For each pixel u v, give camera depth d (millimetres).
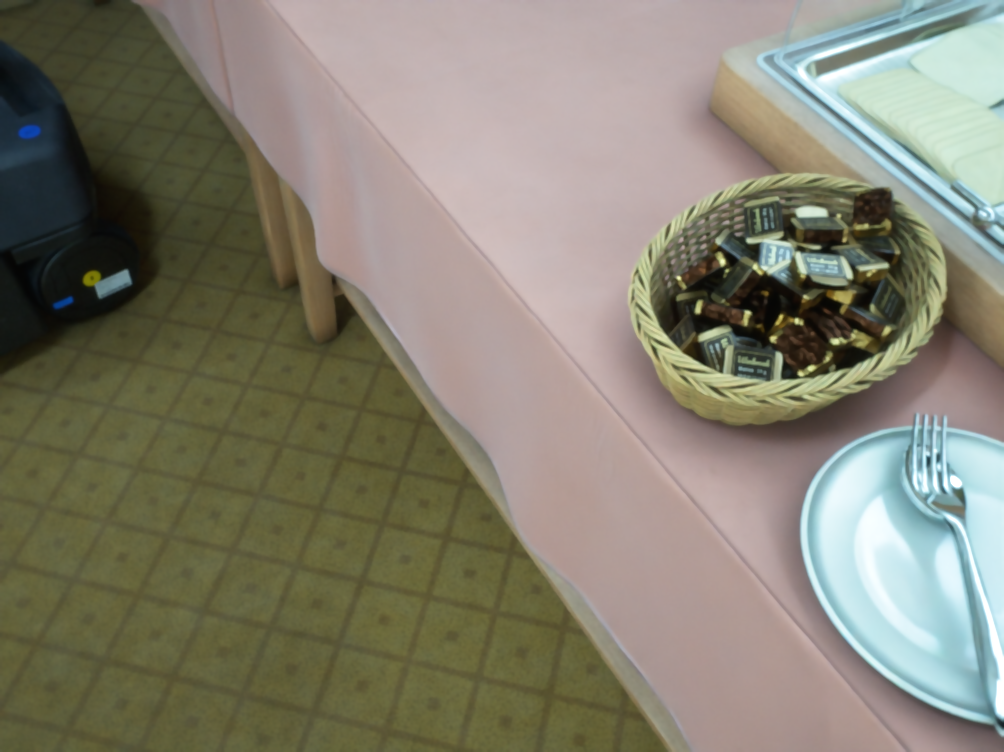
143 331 1731
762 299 710
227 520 1497
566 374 752
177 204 1944
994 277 736
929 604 615
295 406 1640
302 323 1758
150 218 1915
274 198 1646
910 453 665
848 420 715
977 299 748
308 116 1051
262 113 1213
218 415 1622
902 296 731
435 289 924
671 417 710
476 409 980
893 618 607
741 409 667
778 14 1066
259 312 1771
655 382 730
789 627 617
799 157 862
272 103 1164
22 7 2365
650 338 667
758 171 894
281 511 1511
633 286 699
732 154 908
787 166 880
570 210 849
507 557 1477
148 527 1484
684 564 704
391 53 988
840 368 743
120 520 1490
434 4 1049
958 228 770
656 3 1069
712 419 705
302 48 993
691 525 673
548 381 783
